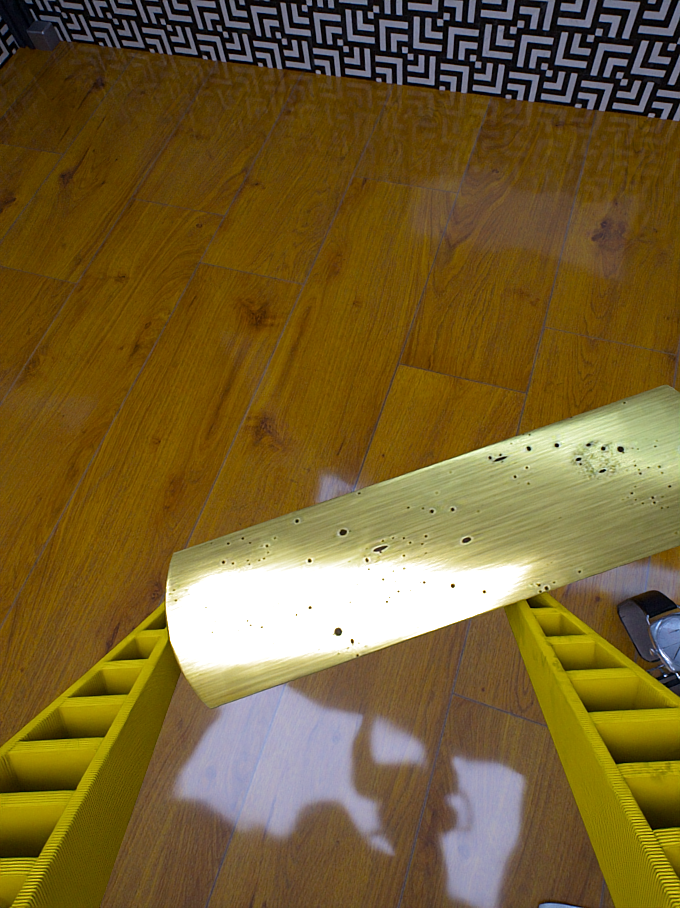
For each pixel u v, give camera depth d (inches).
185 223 27.91
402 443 22.17
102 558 21.32
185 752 18.42
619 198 26.19
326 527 4.40
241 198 28.27
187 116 31.15
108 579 20.97
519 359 23.23
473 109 29.42
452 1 26.47
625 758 3.34
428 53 28.84
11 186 30.09
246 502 21.73
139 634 4.46
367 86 30.87
